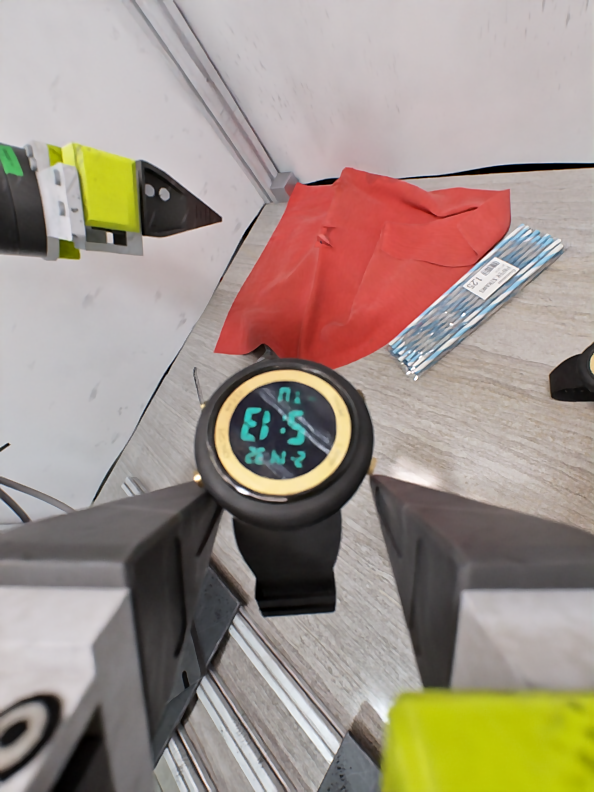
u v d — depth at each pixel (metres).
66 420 0.510
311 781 0.279
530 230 0.333
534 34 0.278
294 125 0.498
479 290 0.337
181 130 0.494
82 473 0.568
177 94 0.469
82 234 0.127
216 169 0.556
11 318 0.421
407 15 0.303
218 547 0.416
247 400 0.087
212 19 0.400
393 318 0.400
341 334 0.413
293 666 0.320
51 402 0.487
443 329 0.345
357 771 0.246
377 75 0.365
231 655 0.357
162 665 0.051
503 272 0.330
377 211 0.432
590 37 0.261
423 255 0.400
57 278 0.438
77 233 0.126
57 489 0.543
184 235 0.554
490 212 0.364
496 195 0.363
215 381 0.534
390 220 0.435
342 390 0.085
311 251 0.448
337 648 0.306
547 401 0.289
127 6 0.387
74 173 0.119
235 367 0.521
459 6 0.283
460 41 0.306
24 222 0.152
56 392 0.489
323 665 0.307
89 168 0.121
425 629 0.054
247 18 0.385
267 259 0.576
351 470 0.075
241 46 0.417
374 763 0.243
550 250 0.318
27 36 0.347
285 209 0.597
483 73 0.322
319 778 0.277
